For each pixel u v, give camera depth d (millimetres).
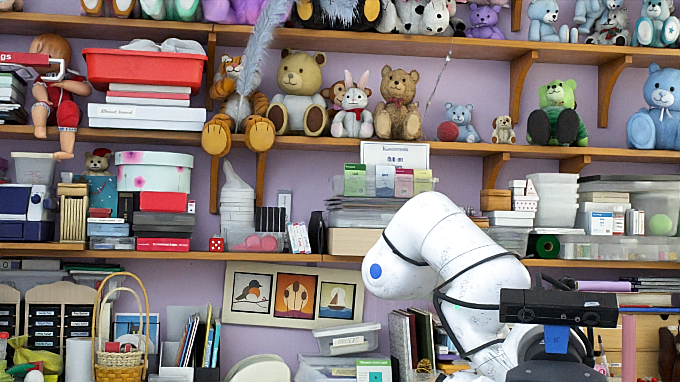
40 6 2803
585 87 3043
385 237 1310
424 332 2724
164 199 2616
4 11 2575
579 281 2749
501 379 1176
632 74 3068
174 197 2620
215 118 2598
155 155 2608
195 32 2684
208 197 2854
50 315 2724
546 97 2858
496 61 3003
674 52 2856
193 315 2784
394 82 2707
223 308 2824
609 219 2782
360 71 2937
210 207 2822
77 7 2819
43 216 2534
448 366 2688
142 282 2816
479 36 2923
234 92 2721
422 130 2899
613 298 1065
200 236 2846
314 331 2776
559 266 2780
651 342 2771
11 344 2578
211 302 2844
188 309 2816
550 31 2876
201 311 2821
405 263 1299
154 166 2614
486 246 1226
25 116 2743
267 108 2689
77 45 2814
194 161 2852
